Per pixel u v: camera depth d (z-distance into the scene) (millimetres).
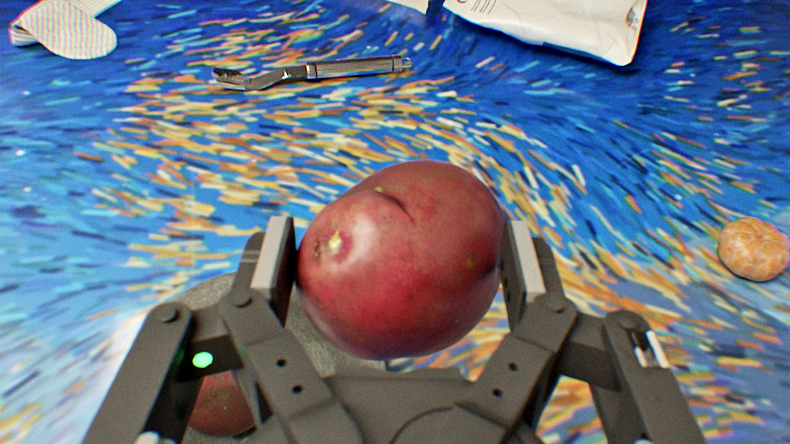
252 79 695
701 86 753
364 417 148
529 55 759
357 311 199
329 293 199
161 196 600
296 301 496
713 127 715
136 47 712
